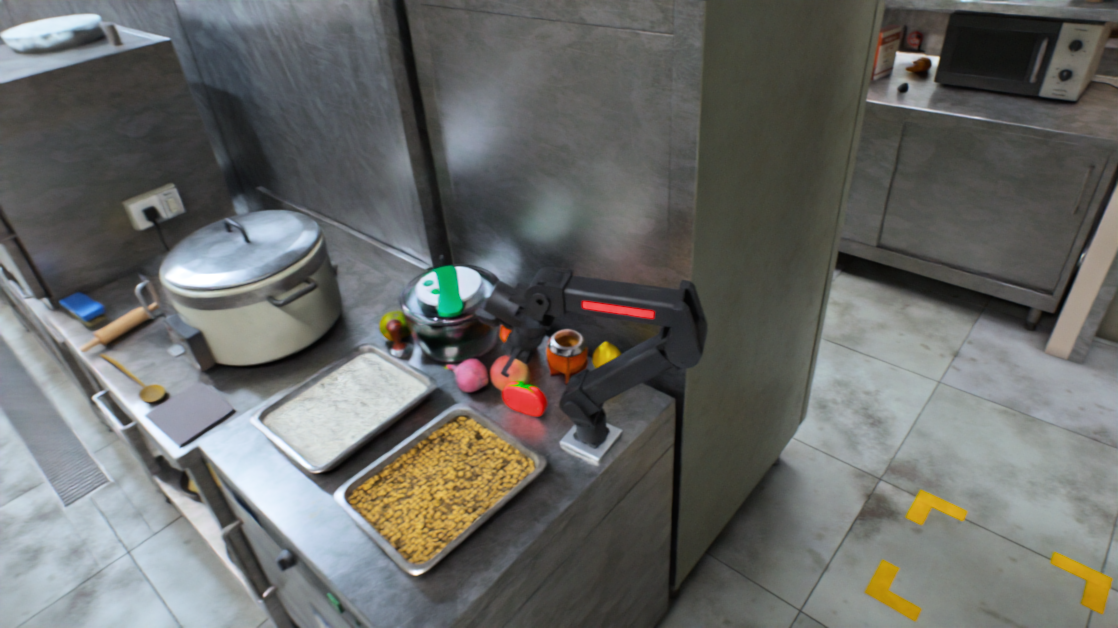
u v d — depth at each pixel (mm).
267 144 2182
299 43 1756
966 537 2082
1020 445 2349
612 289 1131
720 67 1113
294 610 1676
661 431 1437
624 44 1150
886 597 1948
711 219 1275
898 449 2383
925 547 2066
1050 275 2674
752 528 2172
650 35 1108
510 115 1424
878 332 2901
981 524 2113
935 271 2950
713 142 1180
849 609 1930
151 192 2112
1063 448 2323
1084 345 2601
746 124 1252
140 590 2181
